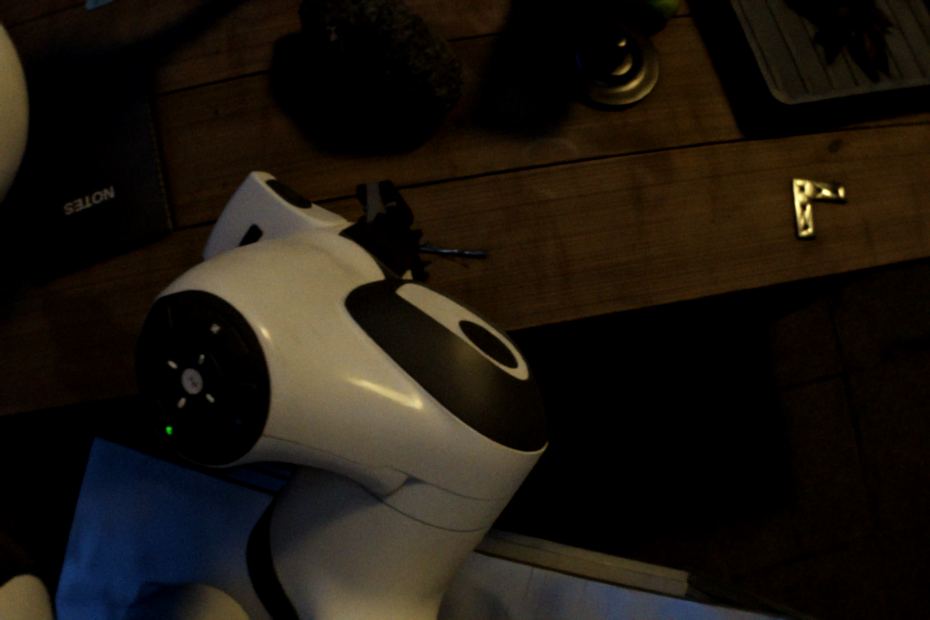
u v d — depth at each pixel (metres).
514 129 0.675
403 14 0.570
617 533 1.375
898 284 1.493
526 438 0.301
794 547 1.374
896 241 0.663
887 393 1.443
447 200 0.658
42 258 0.627
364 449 0.280
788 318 1.470
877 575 1.361
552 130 0.676
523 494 1.388
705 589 1.145
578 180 0.666
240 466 1.238
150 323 0.273
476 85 0.684
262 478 1.235
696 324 1.462
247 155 0.664
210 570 0.762
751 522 1.383
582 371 1.438
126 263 0.640
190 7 0.697
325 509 0.306
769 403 1.433
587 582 0.770
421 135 0.671
